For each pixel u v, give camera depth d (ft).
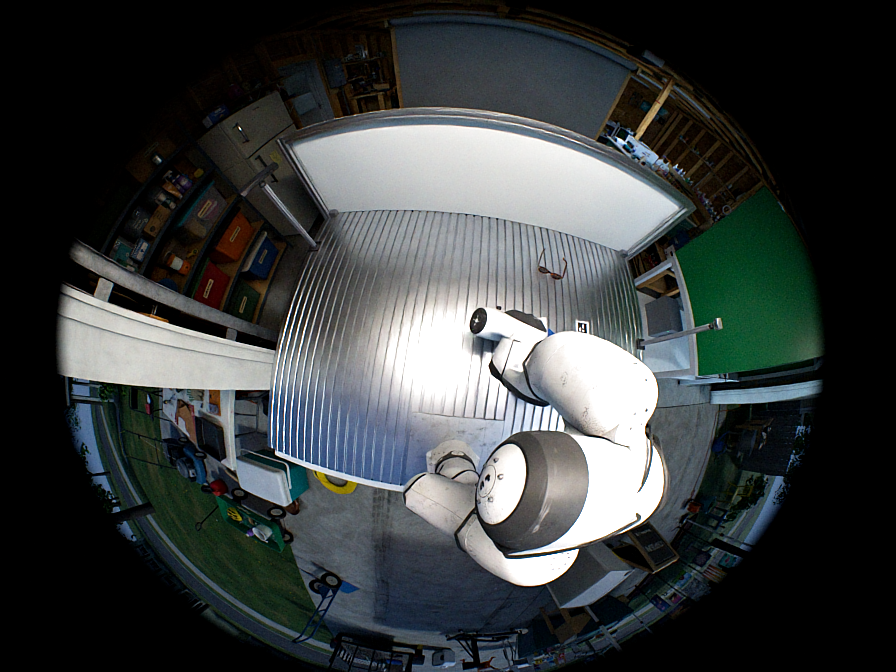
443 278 2.693
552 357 0.732
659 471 0.324
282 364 2.466
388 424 2.336
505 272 2.760
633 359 0.477
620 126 6.442
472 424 2.286
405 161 1.953
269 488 3.209
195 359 1.306
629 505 0.253
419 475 1.191
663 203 1.419
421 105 2.418
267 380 2.592
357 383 2.430
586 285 2.701
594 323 2.583
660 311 3.981
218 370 1.653
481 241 2.824
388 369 2.465
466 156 1.817
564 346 0.711
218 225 2.696
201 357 1.393
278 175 3.410
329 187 2.343
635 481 0.287
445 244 2.848
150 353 0.715
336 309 2.615
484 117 1.163
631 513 0.245
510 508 0.311
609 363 0.495
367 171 2.104
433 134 1.515
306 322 2.586
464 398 2.438
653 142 6.340
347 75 3.392
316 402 2.378
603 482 0.292
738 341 1.252
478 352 2.505
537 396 0.923
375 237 2.841
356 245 2.817
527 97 1.824
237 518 2.942
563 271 2.739
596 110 1.509
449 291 2.656
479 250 2.830
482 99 2.127
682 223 3.548
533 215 2.681
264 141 2.221
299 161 1.676
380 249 2.793
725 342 1.570
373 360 2.485
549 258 2.779
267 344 5.180
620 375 0.444
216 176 2.229
